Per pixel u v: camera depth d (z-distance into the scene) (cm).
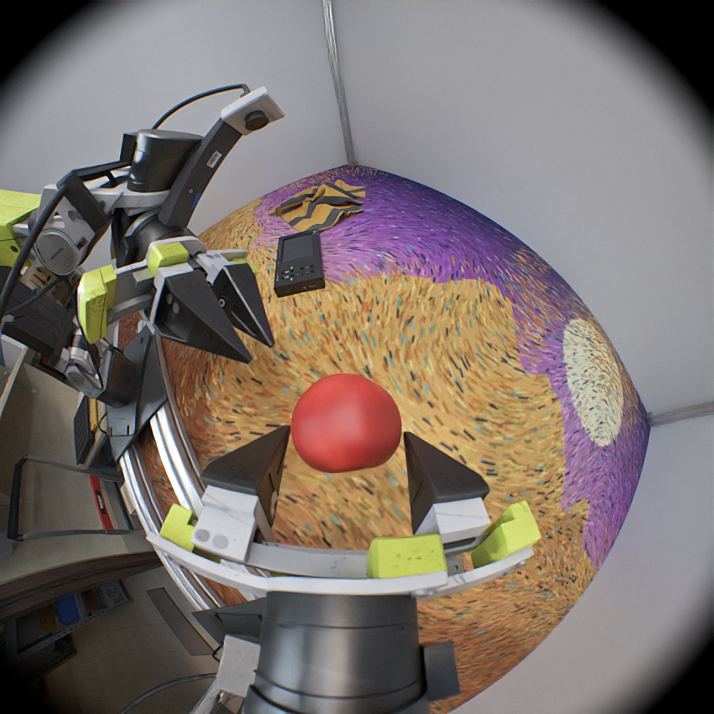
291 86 20.8
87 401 62.9
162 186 7.8
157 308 9.2
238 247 43.8
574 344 26.7
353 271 36.0
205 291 10.3
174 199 8.9
